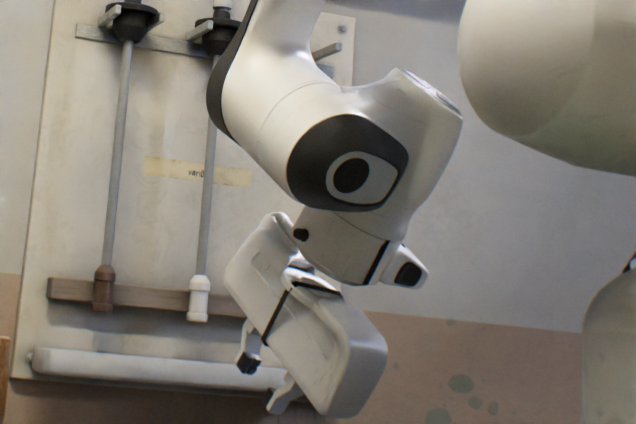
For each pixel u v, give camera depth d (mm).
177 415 1538
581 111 536
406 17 1762
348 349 1032
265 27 1068
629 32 530
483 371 1678
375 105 1022
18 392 1485
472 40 569
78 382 1494
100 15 1605
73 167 1550
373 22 1744
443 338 1671
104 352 1511
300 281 1114
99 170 1559
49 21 1598
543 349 1714
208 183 1551
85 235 1536
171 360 1458
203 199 1547
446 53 1769
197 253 1533
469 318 1689
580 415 1709
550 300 1734
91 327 1513
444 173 1726
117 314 1527
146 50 1614
